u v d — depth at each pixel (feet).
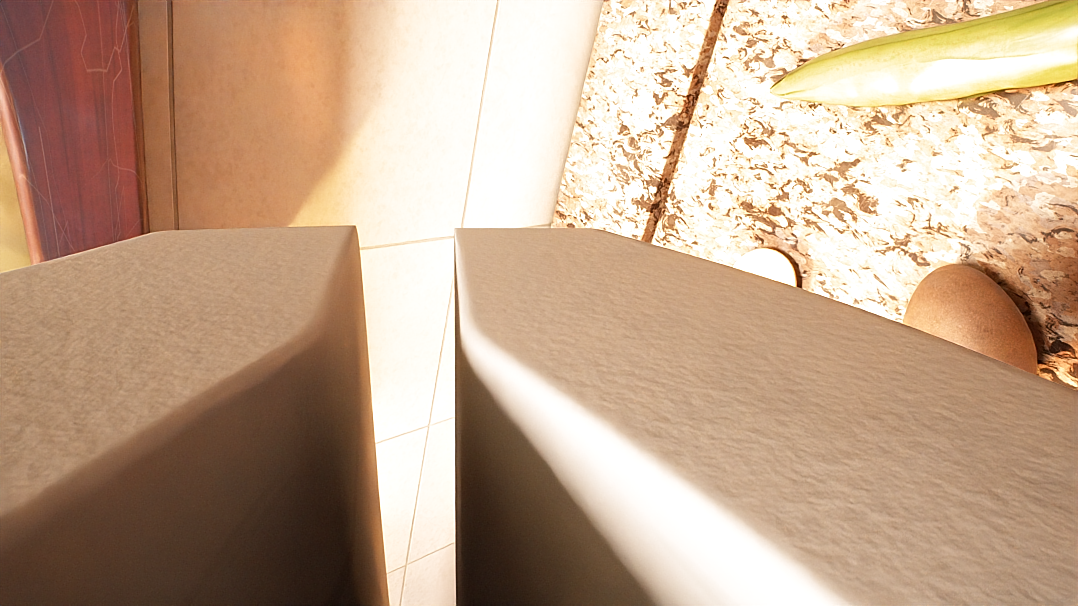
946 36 0.935
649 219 1.597
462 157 1.574
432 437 2.042
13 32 0.847
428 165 1.525
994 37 0.877
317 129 1.318
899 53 0.992
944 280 0.980
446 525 2.344
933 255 1.108
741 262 1.363
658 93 1.503
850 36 1.153
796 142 1.268
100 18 0.891
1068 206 0.944
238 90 1.186
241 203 1.297
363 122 1.372
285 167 1.316
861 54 1.048
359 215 1.478
